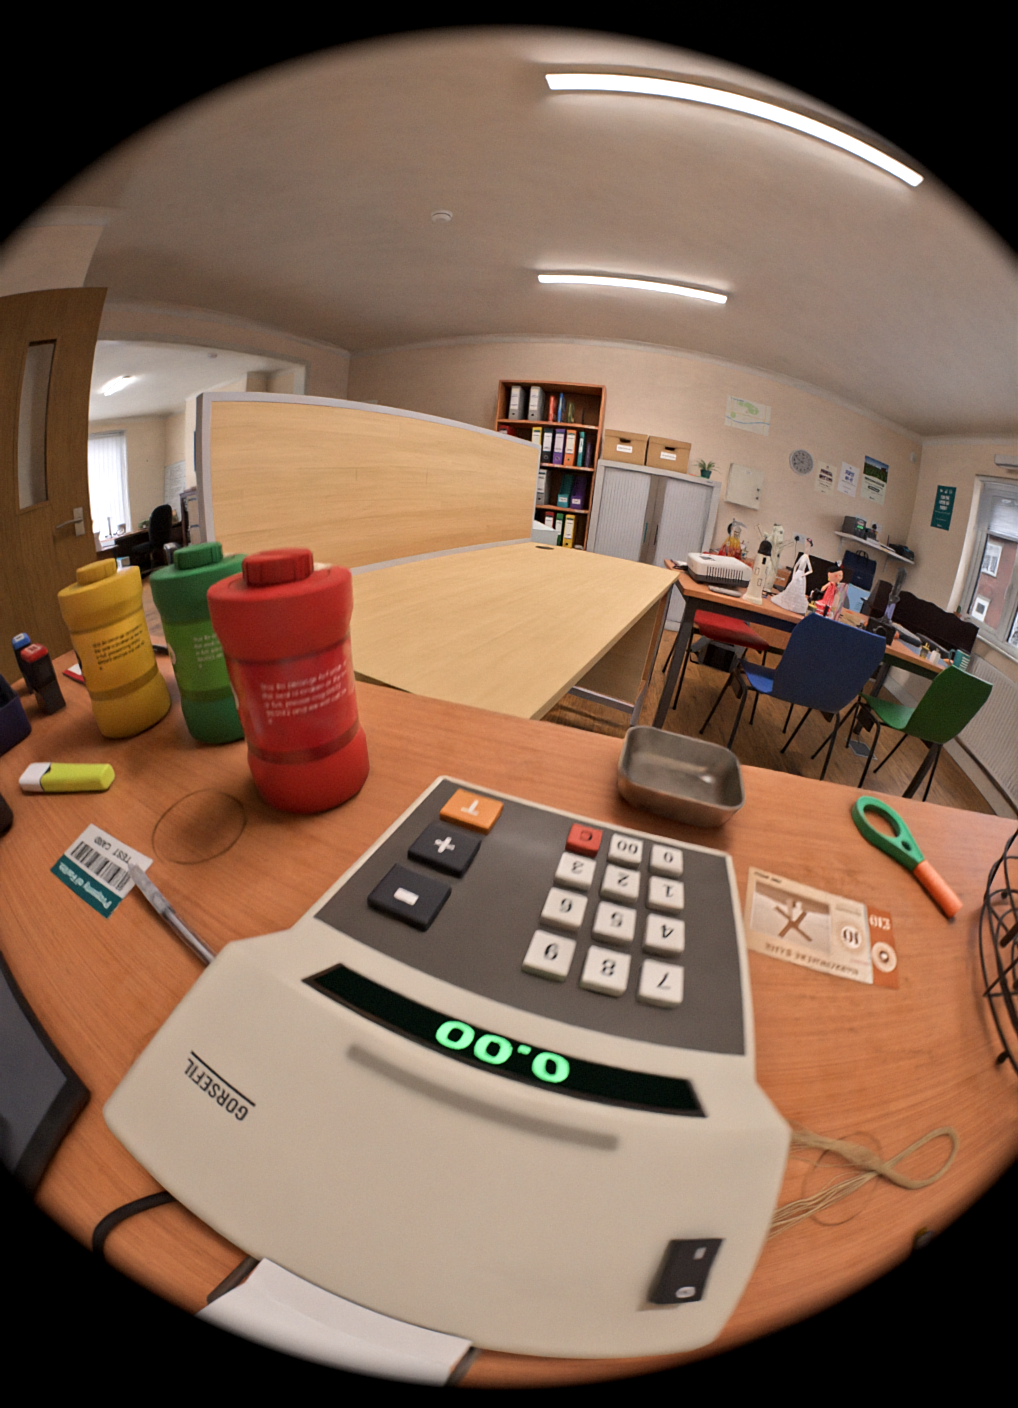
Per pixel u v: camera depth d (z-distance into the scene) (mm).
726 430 2730
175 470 4292
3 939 92
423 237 1196
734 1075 94
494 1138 67
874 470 2363
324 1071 78
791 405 2398
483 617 738
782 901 211
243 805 252
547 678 536
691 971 142
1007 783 1190
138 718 294
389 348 3035
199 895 183
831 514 2741
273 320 1980
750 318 1555
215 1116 56
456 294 1958
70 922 132
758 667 1532
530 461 1532
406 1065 84
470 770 315
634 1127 69
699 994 131
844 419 2255
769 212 531
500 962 144
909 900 193
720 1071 97
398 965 136
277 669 201
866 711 1340
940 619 1717
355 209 848
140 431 3611
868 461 2349
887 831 262
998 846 217
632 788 274
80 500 848
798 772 1634
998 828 240
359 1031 91
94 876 166
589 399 2923
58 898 140
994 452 1086
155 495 4377
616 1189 52
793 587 1275
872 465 2349
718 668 2628
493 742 350
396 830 210
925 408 1433
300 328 2263
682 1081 91
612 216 916
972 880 191
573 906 169
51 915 128
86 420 715
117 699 273
